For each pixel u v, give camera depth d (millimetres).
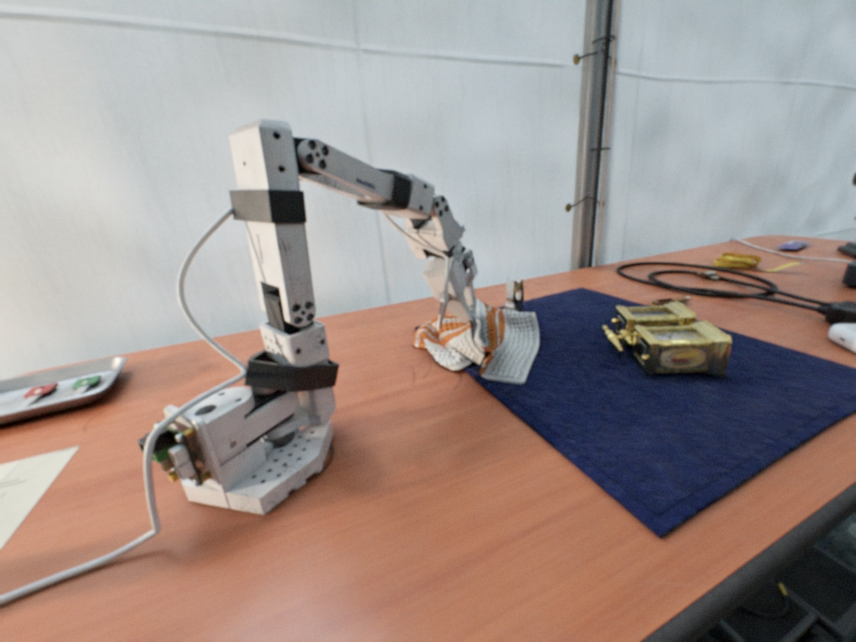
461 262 421
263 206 251
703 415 333
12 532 258
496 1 649
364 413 370
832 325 506
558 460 296
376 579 215
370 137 627
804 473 271
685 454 289
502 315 528
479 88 681
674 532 232
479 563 220
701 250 991
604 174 816
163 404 406
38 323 519
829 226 1384
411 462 302
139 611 205
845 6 1051
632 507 246
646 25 791
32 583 223
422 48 620
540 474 283
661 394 367
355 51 582
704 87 914
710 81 917
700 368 387
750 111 1013
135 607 207
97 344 555
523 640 183
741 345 456
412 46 613
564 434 318
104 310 546
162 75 498
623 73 802
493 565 219
